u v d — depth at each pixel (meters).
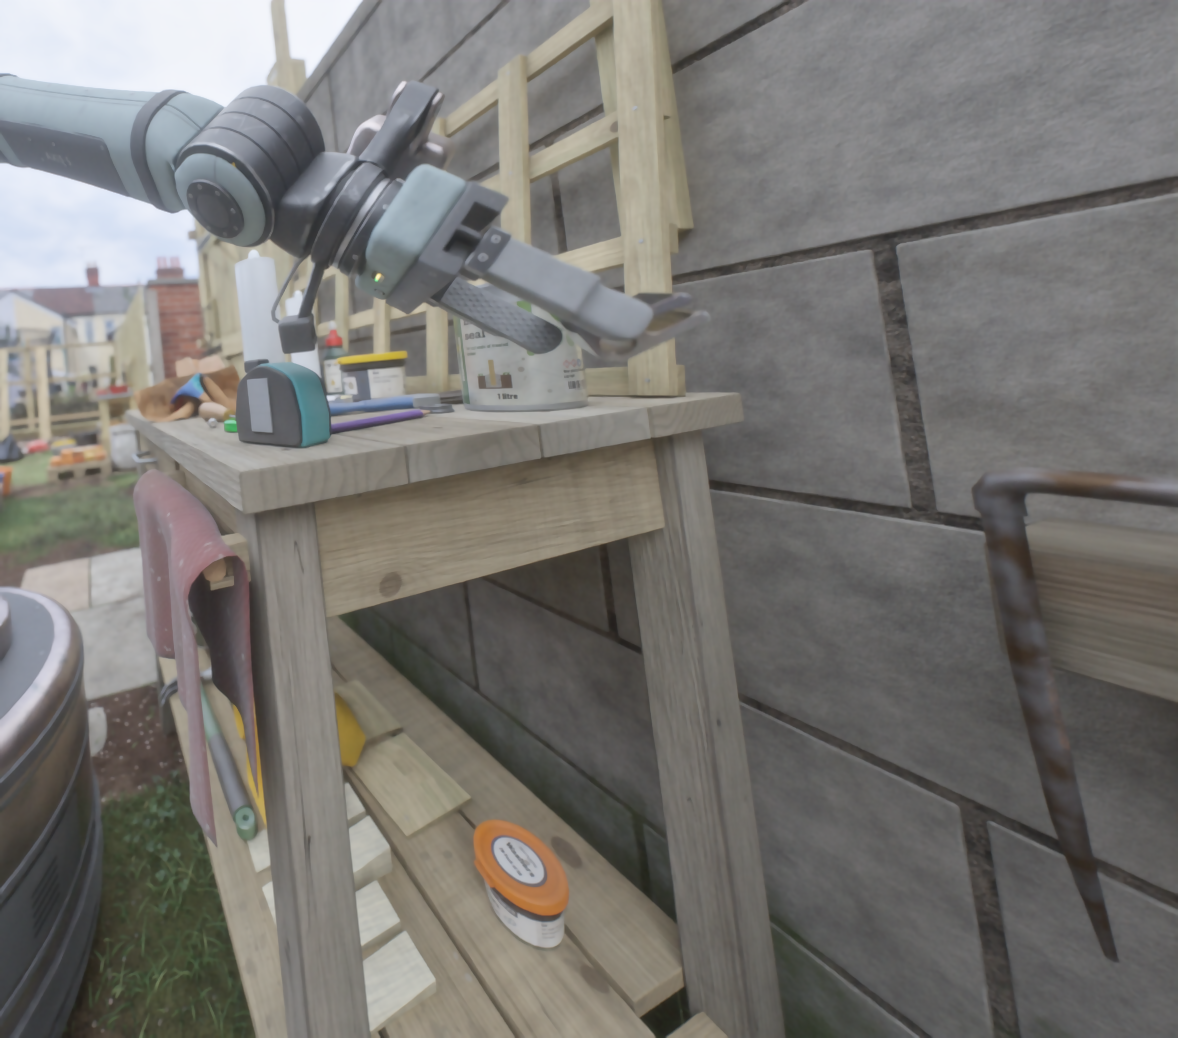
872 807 0.362
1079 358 0.271
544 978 0.416
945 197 0.308
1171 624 0.215
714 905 0.385
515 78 0.543
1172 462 0.250
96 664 1.260
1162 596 0.216
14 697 0.544
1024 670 0.243
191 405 0.678
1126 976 0.274
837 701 0.374
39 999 0.468
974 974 0.324
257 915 0.486
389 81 0.824
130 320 5.342
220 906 0.656
